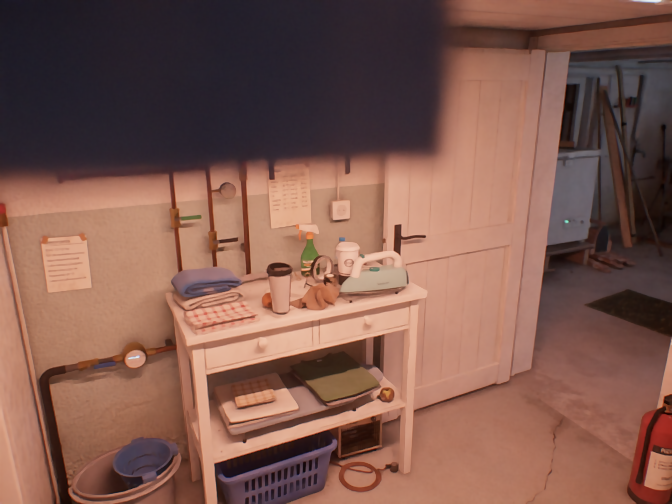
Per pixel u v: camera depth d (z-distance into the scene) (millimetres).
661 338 3585
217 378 2375
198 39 177
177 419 2346
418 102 218
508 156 2603
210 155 186
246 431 1947
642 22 2097
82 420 2164
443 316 2691
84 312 2046
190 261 2174
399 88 213
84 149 164
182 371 2132
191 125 181
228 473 2306
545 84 2624
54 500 2145
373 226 2517
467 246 2616
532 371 3177
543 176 2806
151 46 167
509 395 2931
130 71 164
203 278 1905
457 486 2267
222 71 182
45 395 1993
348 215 2385
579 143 5995
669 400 2054
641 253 5396
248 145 191
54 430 2044
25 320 1964
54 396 2087
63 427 2137
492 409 2805
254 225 2253
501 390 2979
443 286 2635
